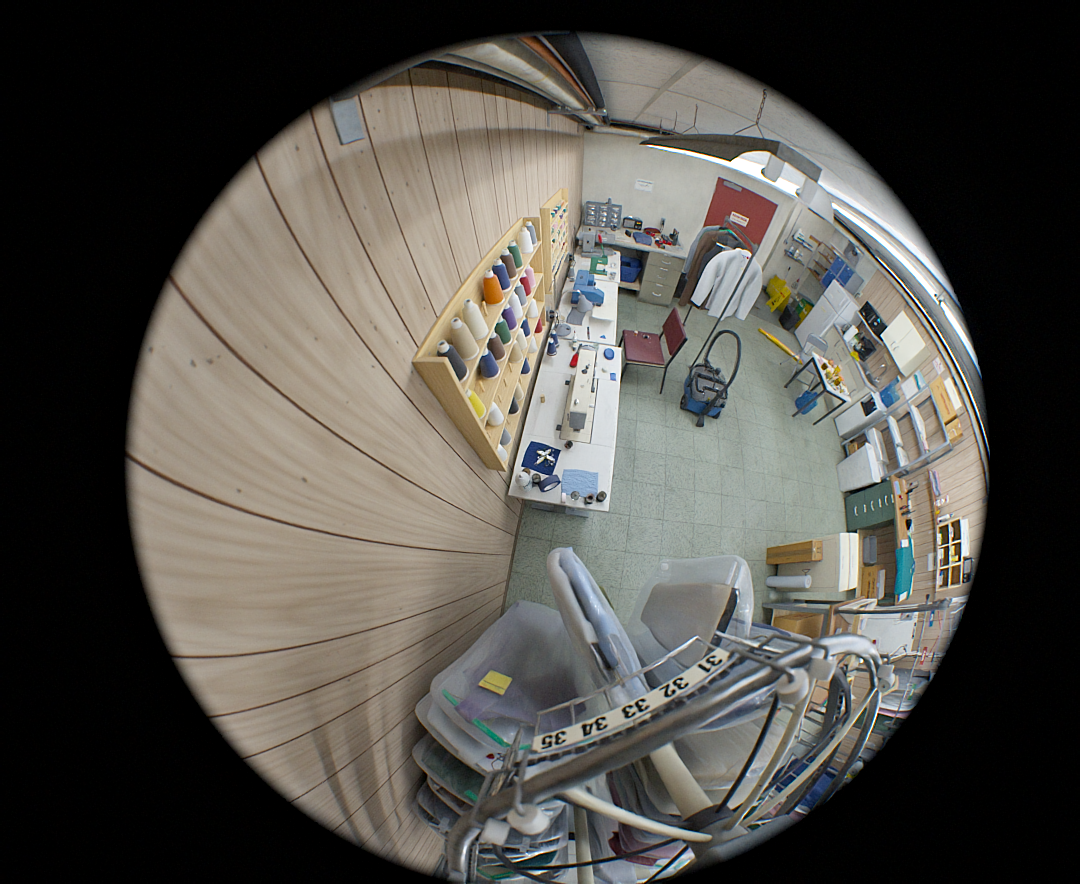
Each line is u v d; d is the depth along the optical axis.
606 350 1.736
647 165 1.568
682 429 2.390
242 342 0.115
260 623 0.140
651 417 2.435
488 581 1.340
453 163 0.293
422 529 0.621
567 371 1.697
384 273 0.306
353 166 0.115
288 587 0.208
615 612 1.835
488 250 0.637
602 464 1.464
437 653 0.711
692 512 2.105
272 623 0.161
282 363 0.183
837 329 2.043
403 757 0.357
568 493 1.408
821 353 2.543
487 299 0.668
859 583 1.469
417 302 0.425
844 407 2.206
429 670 0.640
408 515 0.550
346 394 0.315
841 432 2.320
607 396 1.624
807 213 1.573
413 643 0.561
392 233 0.275
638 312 3.011
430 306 0.473
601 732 0.207
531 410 1.591
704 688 0.213
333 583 0.305
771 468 2.234
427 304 0.460
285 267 0.129
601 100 0.299
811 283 2.710
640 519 2.098
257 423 0.164
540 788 0.111
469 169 0.352
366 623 0.380
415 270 0.379
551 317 1.627
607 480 1.431
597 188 2.036
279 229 0.088
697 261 1.837
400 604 0.515
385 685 0.397
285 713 0.105
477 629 1.192
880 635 0.860
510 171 0.528
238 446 0.139
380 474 0.436
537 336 1.347
